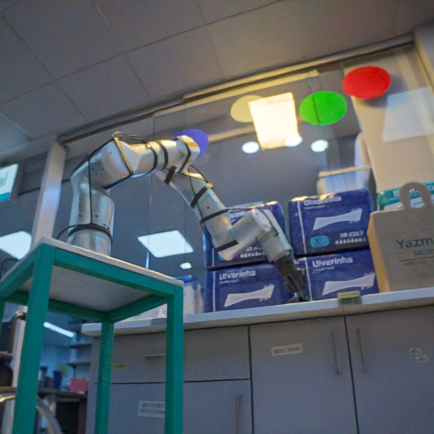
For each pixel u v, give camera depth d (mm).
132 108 2960
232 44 2409
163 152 1262
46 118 3063
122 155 1073
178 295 980
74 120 3094
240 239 1367
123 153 1080
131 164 1101
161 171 1443
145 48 2447
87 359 6651
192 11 2198
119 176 1080
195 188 1410
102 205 1065
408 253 1119
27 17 2224
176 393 884
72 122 3115
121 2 2147
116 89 2792
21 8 2169
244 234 1353
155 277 947
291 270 1344
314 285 1423
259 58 2503
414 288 1074
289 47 2407
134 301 1118
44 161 3587
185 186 1422
